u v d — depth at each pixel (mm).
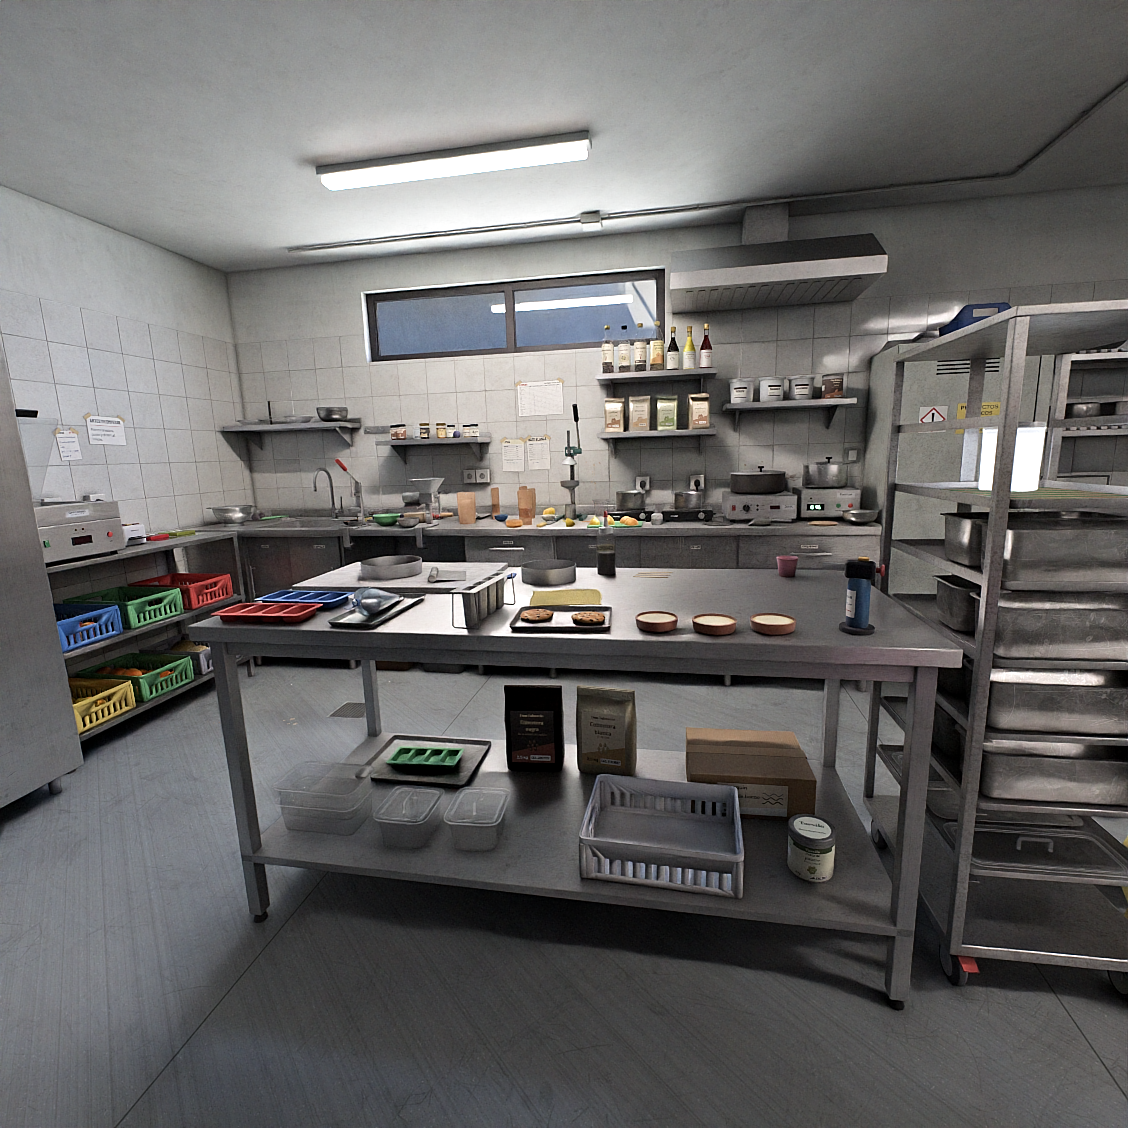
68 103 2111
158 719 3058
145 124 2255
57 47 1828
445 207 3089
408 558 2082
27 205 2816
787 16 1788
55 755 2299
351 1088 1238
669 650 1279
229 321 4082
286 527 3972
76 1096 1238
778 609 1493
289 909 1737
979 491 1596
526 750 2003
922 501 3068
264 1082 1255
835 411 3357
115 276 3256
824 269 2875
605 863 1558
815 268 2881
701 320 3539
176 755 2675
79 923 1707
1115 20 1847
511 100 2171
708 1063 1267
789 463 3597
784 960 1515
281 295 4002
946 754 1555
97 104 2122
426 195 2940
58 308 2955
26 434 2813
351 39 1831
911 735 1249
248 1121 1182
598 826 1712
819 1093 1202
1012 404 1147
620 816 1756
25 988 1499
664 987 1449
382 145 2457
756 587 1733
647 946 1570
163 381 3558
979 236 3206
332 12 1718
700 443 3642
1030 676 1409
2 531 2115
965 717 1362
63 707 2328
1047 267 3175
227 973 1526
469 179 2783
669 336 3589
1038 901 1490
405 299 3928
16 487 2159
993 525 1194
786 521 3042
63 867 1948
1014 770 1322
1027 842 1458
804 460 3579
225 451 4046
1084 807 1315
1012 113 2357
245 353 4125
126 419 3321
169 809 2258
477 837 1688
